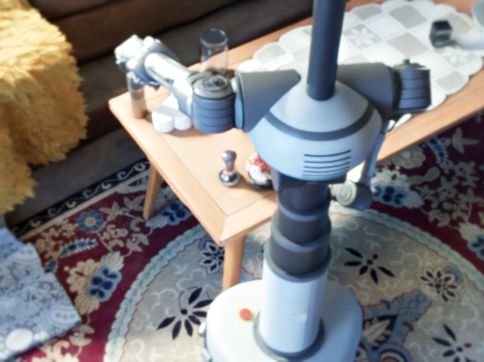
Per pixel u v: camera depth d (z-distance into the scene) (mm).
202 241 2637
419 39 2530
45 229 2659
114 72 2605
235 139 2239
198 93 1476
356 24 2574
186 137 2242
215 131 1500
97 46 2575
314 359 2071
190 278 2541
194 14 2714
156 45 1652
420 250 2626
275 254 1814
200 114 1489
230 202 2092
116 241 2631
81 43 2535
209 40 2287
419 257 2607
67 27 2469
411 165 2869
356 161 1486
